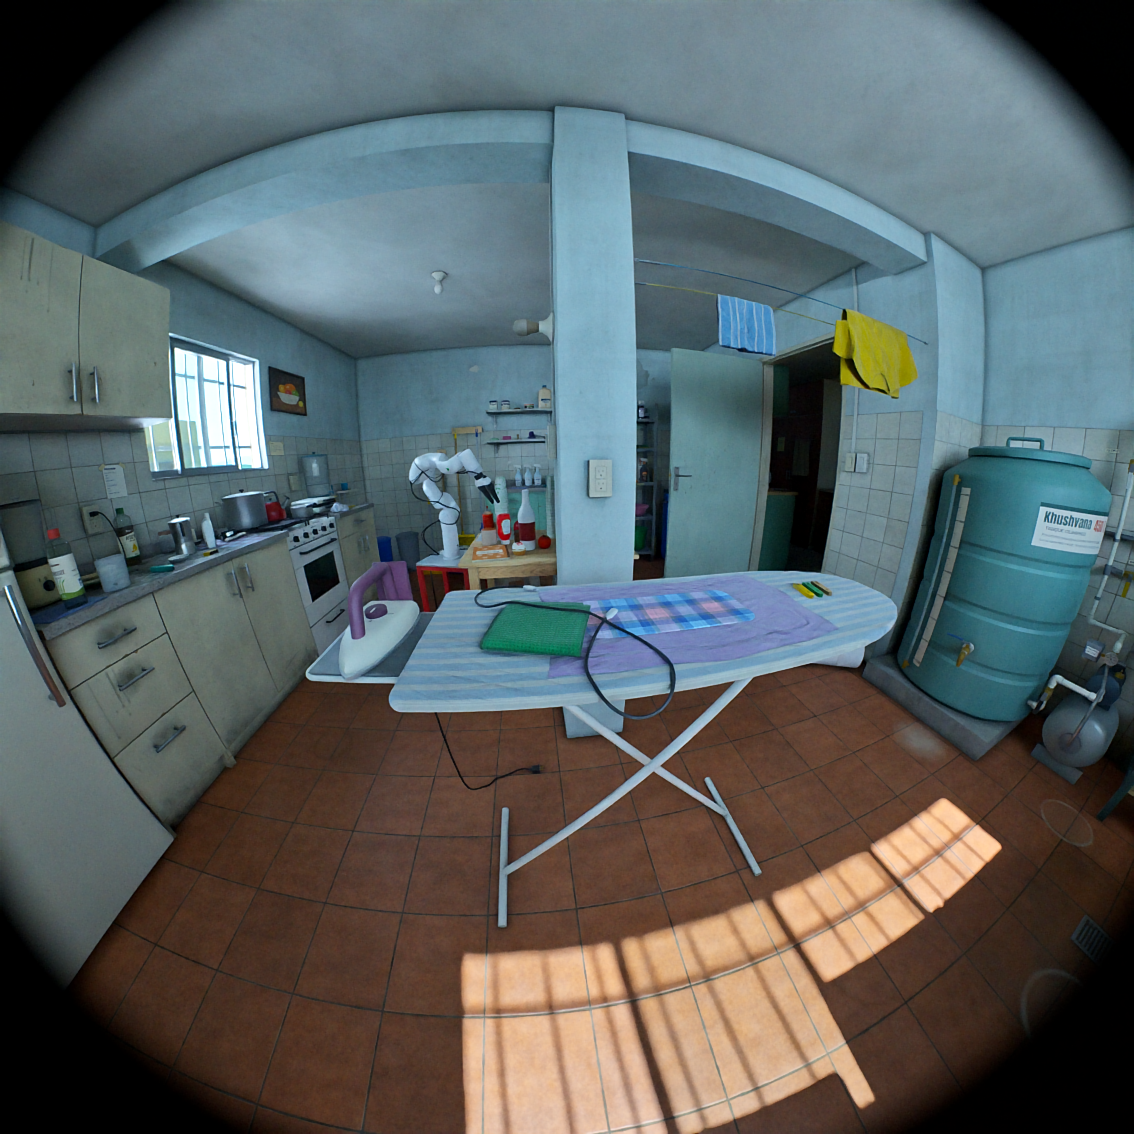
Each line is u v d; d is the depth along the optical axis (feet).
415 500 11.443
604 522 3.440
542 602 1.964
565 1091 0.785
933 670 3.466
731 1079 0.742
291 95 1.333
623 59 1.543
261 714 3.878
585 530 3.439
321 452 8.266
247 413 5.678
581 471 3.268
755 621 1.748
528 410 10.514
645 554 12.795
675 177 2.738
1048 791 1.674
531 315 8.061
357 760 3.580
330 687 4.964
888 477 4.641
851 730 3.706
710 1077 0.783
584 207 2.515
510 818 3.030
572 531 3.425
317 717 4.223
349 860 2.305
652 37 1.295
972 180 1.603
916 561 4.259
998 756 2.444
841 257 4.129
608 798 2.177
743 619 1.770
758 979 1.351
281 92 1.260
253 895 1.676
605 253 2.683
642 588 2.295
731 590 2.200
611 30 1.259
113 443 2.553
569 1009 1.319
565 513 3.364
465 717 4.588
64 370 1.421
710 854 2.502
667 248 4.884
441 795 3.252
